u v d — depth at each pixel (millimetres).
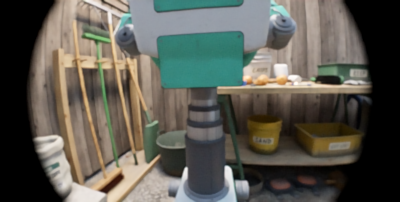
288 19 486
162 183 1210
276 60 1420
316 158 929
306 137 1028
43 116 854
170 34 438
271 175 1243
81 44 1152
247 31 417
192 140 540
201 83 457
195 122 536
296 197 947
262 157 1016
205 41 432
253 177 1221
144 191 1103
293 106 1436
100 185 973
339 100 1219
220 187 557
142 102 1541
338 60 1282
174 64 459
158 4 418
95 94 1308
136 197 1042
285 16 494
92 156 1247
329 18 1251
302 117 1426
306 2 1283
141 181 1231
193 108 534
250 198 1005
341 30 1236
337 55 1279
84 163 1160
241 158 1022
